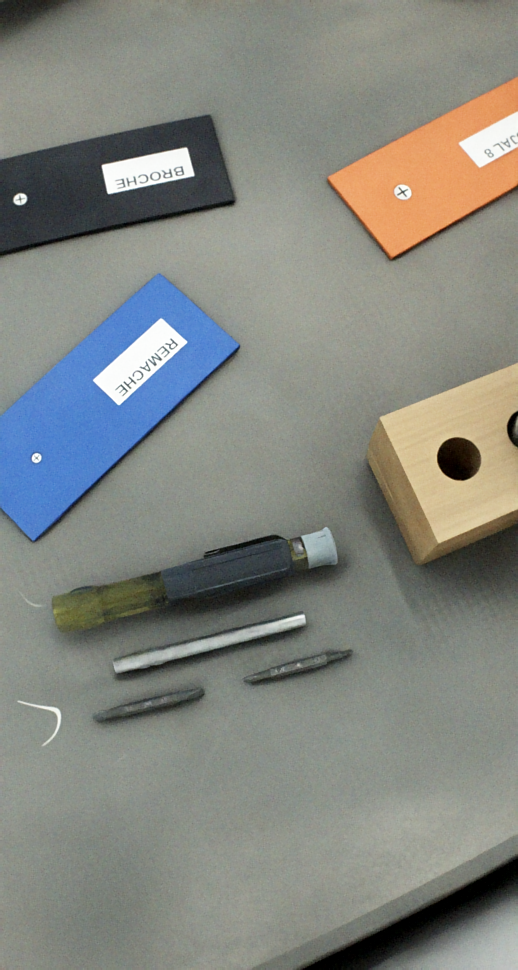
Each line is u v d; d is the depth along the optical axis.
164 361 0.435
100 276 0.448
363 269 0.451
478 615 0.412
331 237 0.455
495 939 0.361
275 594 0.413
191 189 0.457
